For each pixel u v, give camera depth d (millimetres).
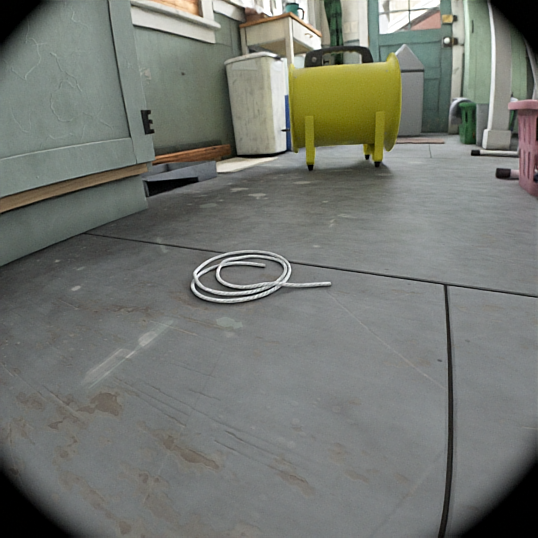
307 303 314
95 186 652
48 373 241
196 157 1531
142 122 661
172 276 401
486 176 863
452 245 417
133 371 241
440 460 152
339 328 272
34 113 459
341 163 1300
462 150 1550
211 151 1635
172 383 227
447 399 190
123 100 611
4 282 428
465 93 2643
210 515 139
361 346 247
